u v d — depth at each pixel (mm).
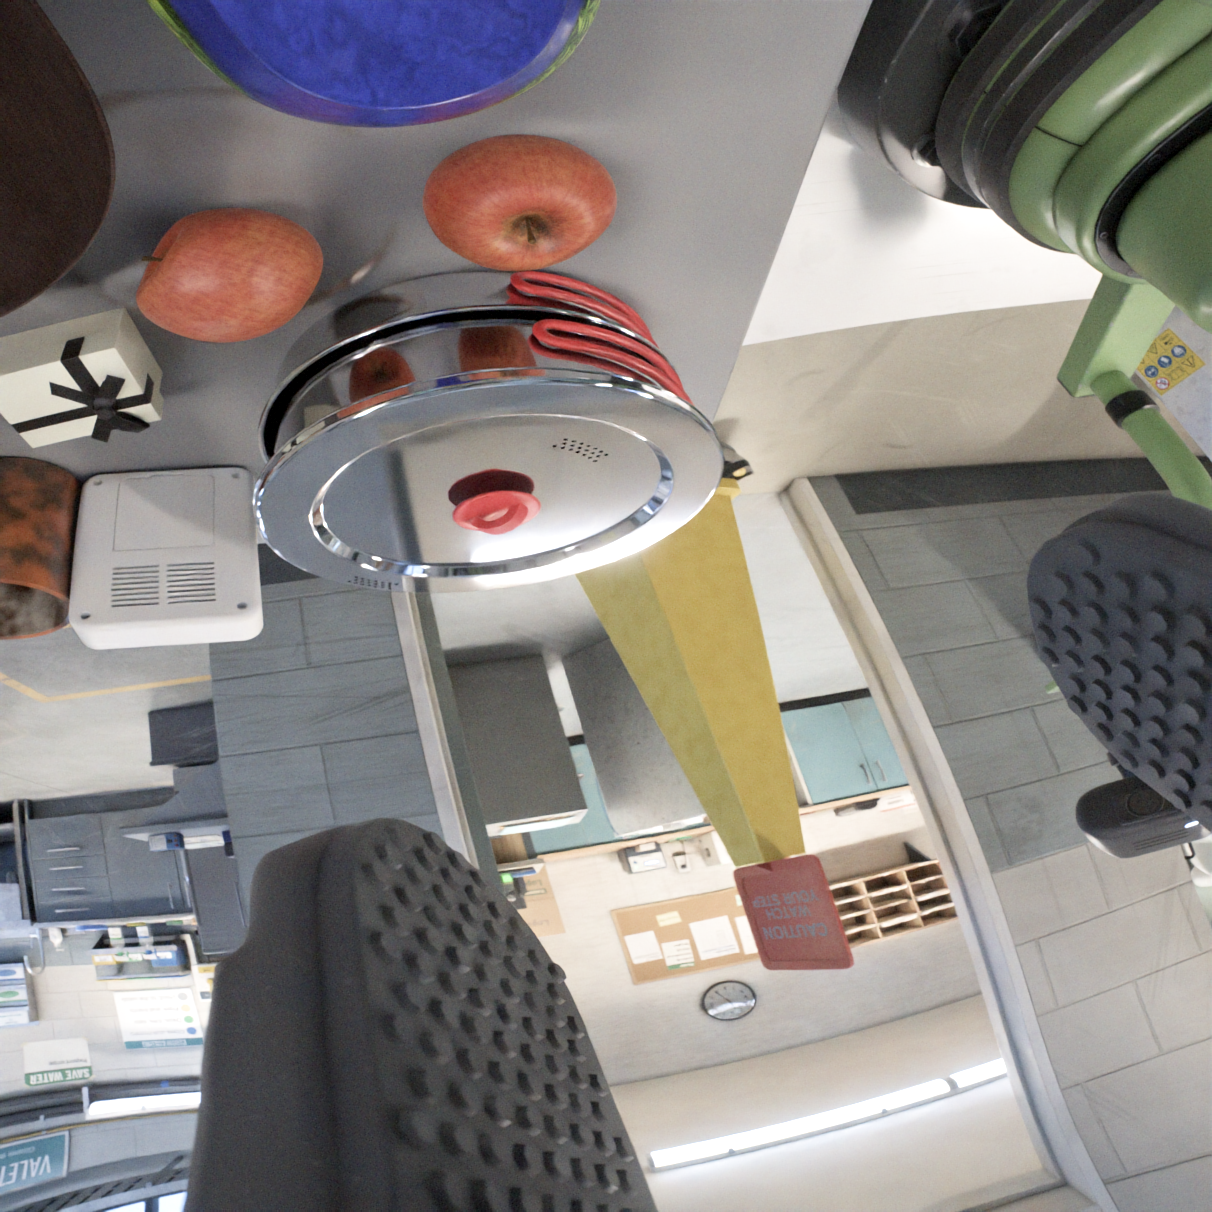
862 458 1858
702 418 302
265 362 335
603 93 217
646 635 1517
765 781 1384
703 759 1423
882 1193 1904
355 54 108
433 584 404
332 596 1668
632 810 2686
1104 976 1348
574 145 241
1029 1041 1281
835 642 3521
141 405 297
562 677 3269
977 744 1594
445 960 58
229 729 1510
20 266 207
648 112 228
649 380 305
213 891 2494
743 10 193
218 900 2481
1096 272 476
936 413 1689
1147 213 226
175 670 2408
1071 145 232
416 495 325
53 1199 3269
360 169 235
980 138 260
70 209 192
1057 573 68
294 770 1481
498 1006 60
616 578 1575
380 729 1534
